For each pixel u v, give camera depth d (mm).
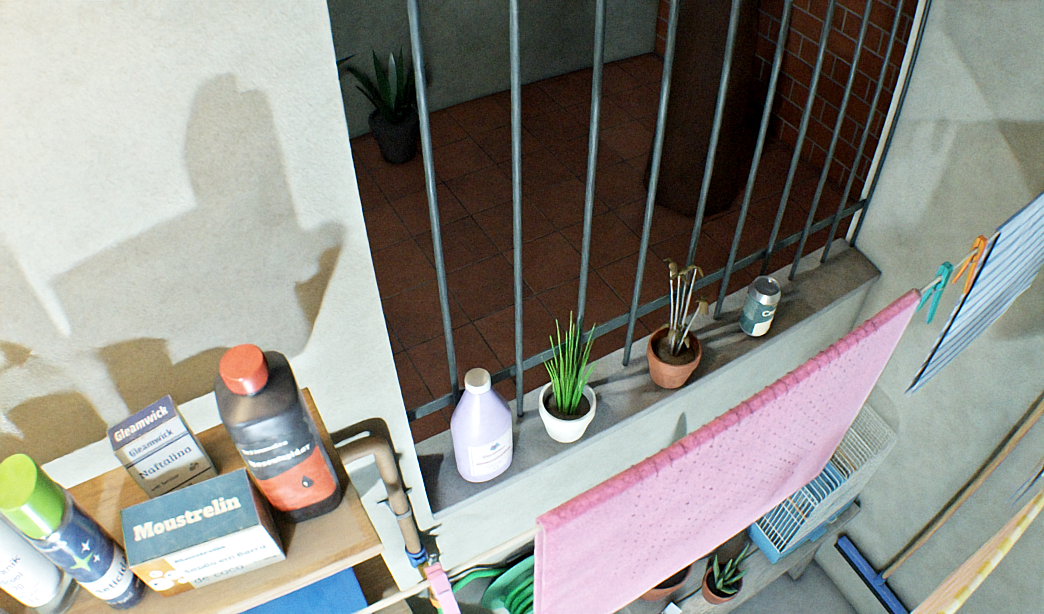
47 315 547
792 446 628
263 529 551
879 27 2859
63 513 450
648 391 1310
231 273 642
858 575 1888
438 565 412
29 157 449
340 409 859
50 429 625
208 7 464
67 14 398
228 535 537
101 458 692
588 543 494
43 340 559
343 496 648
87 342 592
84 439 661
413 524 1087
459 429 1080
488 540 1352
